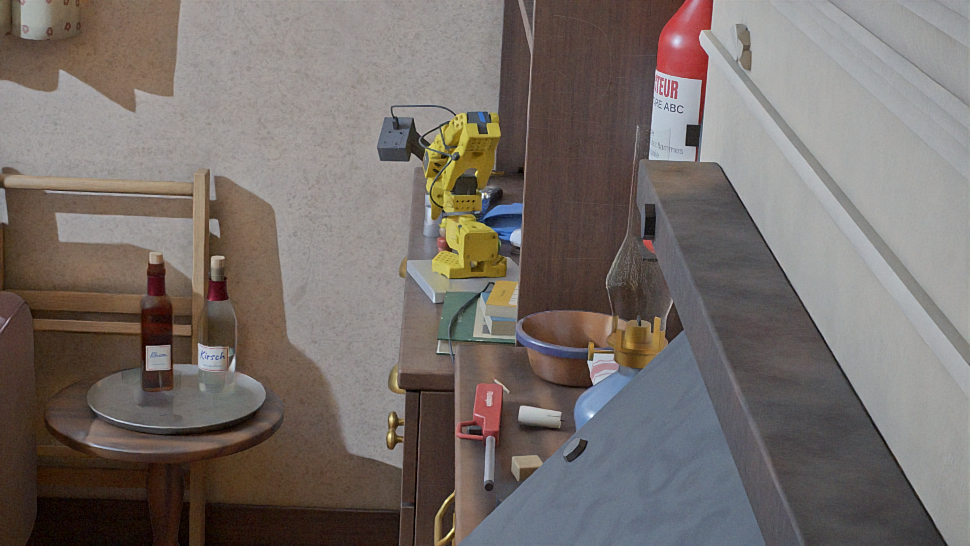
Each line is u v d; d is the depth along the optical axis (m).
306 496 3.537
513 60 3.251
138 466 3.511
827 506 0.532
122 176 3.343
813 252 0.708
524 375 2.145
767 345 0.669
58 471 3.450
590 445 0.880
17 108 3.303
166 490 3.104
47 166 3.335
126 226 3.371
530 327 2.176
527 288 2.261
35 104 3.301
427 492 2.338
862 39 0.507
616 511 0.795
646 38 2.172
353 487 3.534
